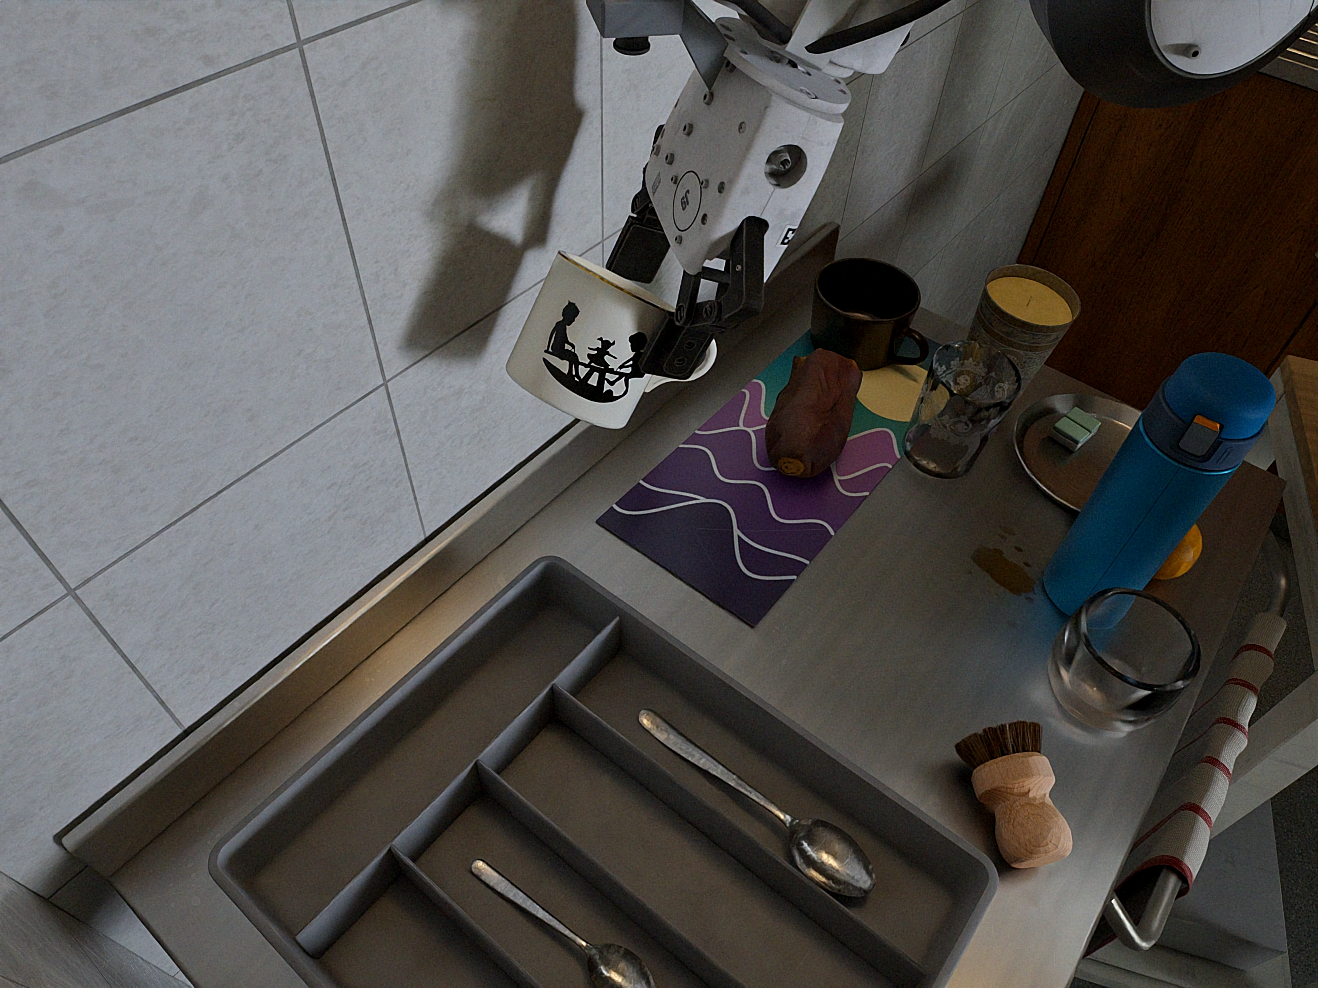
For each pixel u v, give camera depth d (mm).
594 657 609
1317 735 685
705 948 515
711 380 838
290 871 533
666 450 777
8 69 298
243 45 359
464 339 567
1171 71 307
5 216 321
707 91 427
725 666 640
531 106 509
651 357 485
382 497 582
